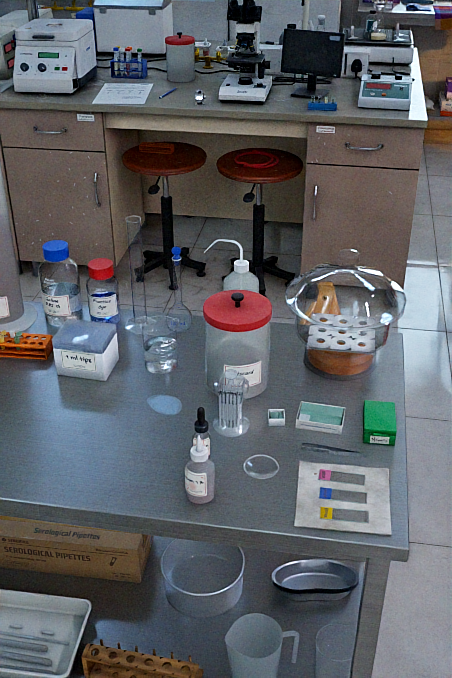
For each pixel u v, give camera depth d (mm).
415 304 3480
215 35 5184
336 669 1744
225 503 1275
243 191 3807
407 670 1962
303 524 1230
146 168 3287
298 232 4104
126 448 1390
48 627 1835
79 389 1537
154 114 3183
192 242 4010
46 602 1869
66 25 3293
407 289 3593
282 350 1648
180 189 3857
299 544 1224
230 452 1380
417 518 2400
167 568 1988
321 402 1498
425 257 3860
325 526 1226
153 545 2053
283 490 1300
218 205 3869
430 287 3608
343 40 3084
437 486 2516
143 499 1283
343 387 1538
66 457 1370
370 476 1320
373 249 3298
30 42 3221
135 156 3411
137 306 3476
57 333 1708
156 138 3738
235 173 3231
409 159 3069
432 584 2188
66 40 3195
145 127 3219
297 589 1864
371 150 3075
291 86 3341
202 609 1882
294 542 1224
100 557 1917
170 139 3729
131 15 3710
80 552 1918
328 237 3304
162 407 1488
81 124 3222
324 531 1223
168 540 2067
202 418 1316
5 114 3255
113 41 3790
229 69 3584
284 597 1911
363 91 3093
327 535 1216
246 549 2040
